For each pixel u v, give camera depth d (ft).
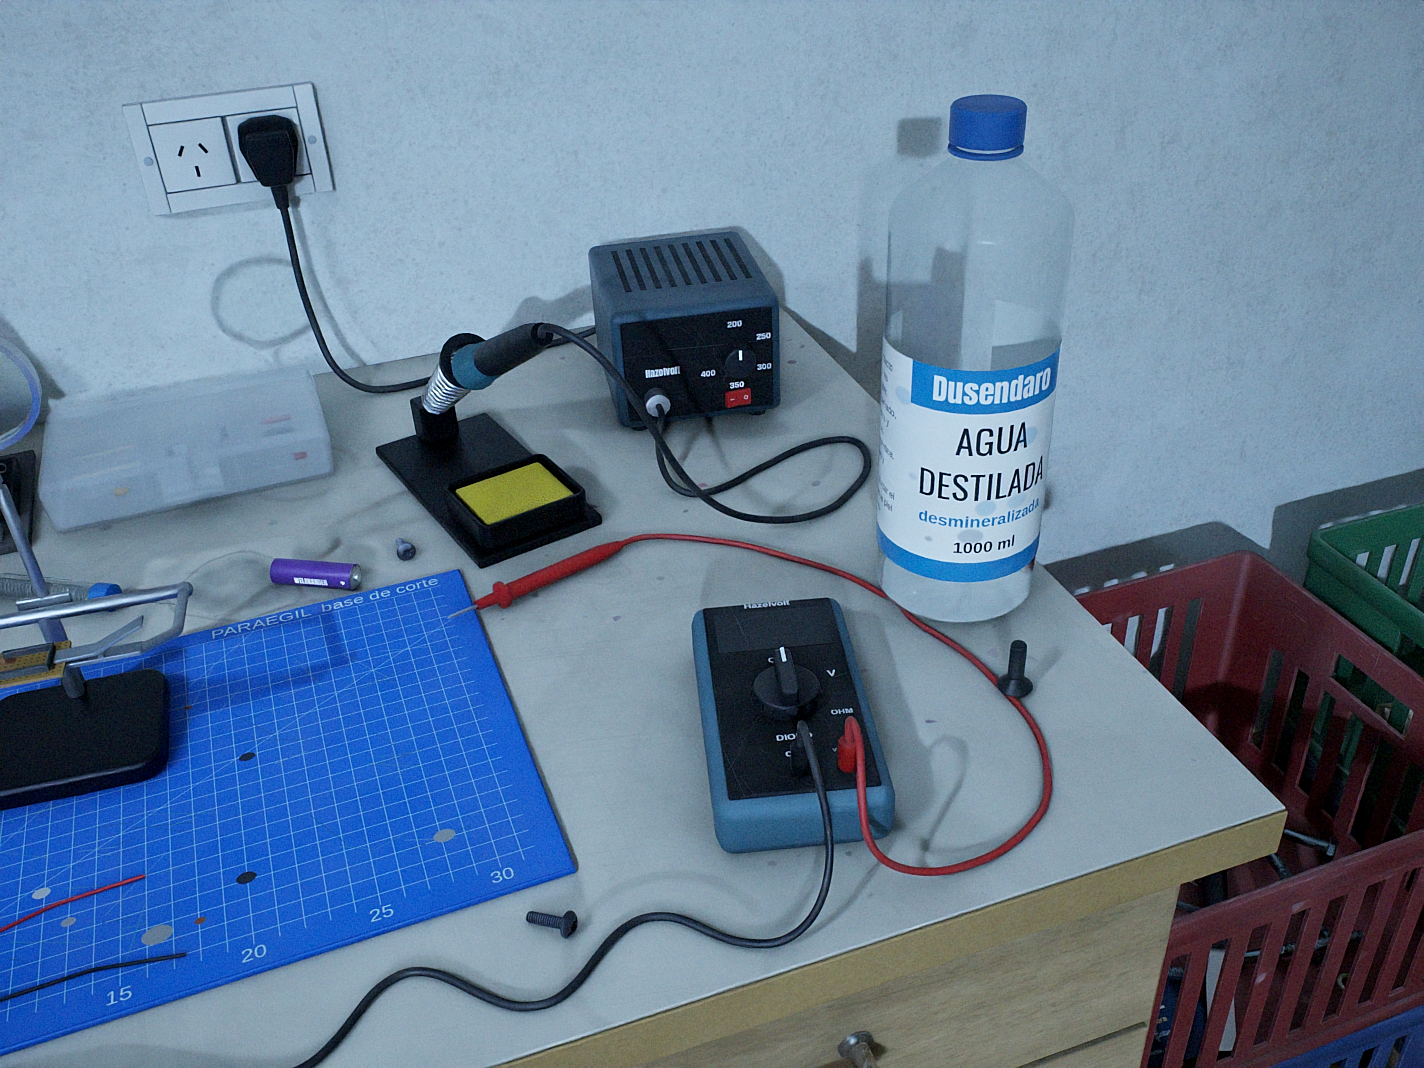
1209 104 3.600
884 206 3.420
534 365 3.109
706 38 3.036
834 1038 1.848
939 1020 1.915
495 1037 1.544
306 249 2.973
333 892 1.730
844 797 1.727
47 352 2.897
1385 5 3.629
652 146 3.125
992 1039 1.991
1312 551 4.098
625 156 3.115
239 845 1.810
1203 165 3.698
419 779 1.906
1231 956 3.017
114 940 1.677
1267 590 3.994
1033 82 3.382
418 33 2.819
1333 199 3.923
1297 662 3.937
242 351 3.043
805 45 3.125
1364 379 4.367
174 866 1.781
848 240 3.435
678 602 2.271
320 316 3.063
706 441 2.757
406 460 2.694
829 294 3.499
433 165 2.973
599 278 2.810
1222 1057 3.380
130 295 2.895
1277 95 3.661
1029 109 3.418
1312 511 4.621
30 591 2.326
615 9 2.933
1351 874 2.995
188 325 2.971
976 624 2.183
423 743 1.972
